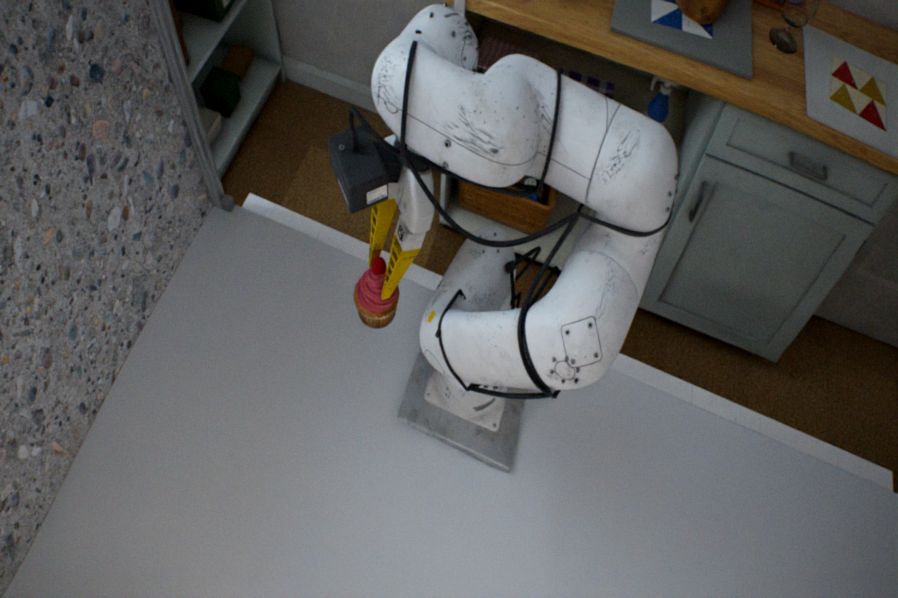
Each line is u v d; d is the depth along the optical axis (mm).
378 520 881
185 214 1039
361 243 1102
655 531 899
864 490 942
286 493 891
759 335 1939
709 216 1700
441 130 541
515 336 582
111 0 751
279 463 910
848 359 2126
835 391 2065
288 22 2385
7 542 780
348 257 1083
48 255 751
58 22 675
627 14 1466
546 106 540
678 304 1981
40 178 708
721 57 1419
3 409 726
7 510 768
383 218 761
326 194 2311
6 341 709
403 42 555
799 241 1639
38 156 696
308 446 924
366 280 796
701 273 1854
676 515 911
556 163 547
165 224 990
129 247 915
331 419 945
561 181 555
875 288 2004
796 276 1723
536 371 580
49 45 671
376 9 2197
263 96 2423
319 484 899
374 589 840
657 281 1934
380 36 2271
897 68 1477
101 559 828
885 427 2011
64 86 710
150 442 910
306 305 1033
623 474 935
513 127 520
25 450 779
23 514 799
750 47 1446
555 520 897
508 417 948
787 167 1506
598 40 1436
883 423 2018
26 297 727
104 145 809
